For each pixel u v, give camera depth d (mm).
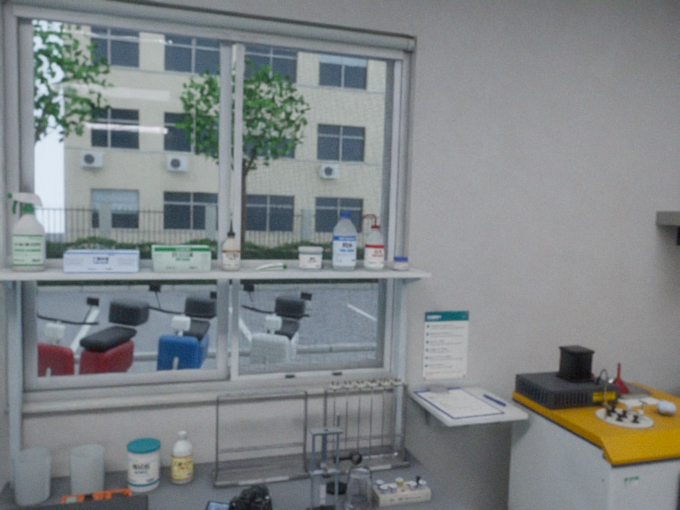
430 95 2386
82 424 2096
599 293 2723
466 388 2518
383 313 2463
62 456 2085
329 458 2273
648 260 2792
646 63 2690
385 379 2261
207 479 2097
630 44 2655
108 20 2036
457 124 2433
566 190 2620
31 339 2095
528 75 2513
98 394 2146
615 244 2726
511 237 2557
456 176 2452
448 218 2458
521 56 2495
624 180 2710
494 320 2567
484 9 2425
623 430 1973
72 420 2085
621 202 2716
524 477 2305
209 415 2229
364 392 2412
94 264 1865
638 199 2743
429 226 2435
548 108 2556
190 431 2213
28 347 2094
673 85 2747
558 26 2536
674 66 2739
